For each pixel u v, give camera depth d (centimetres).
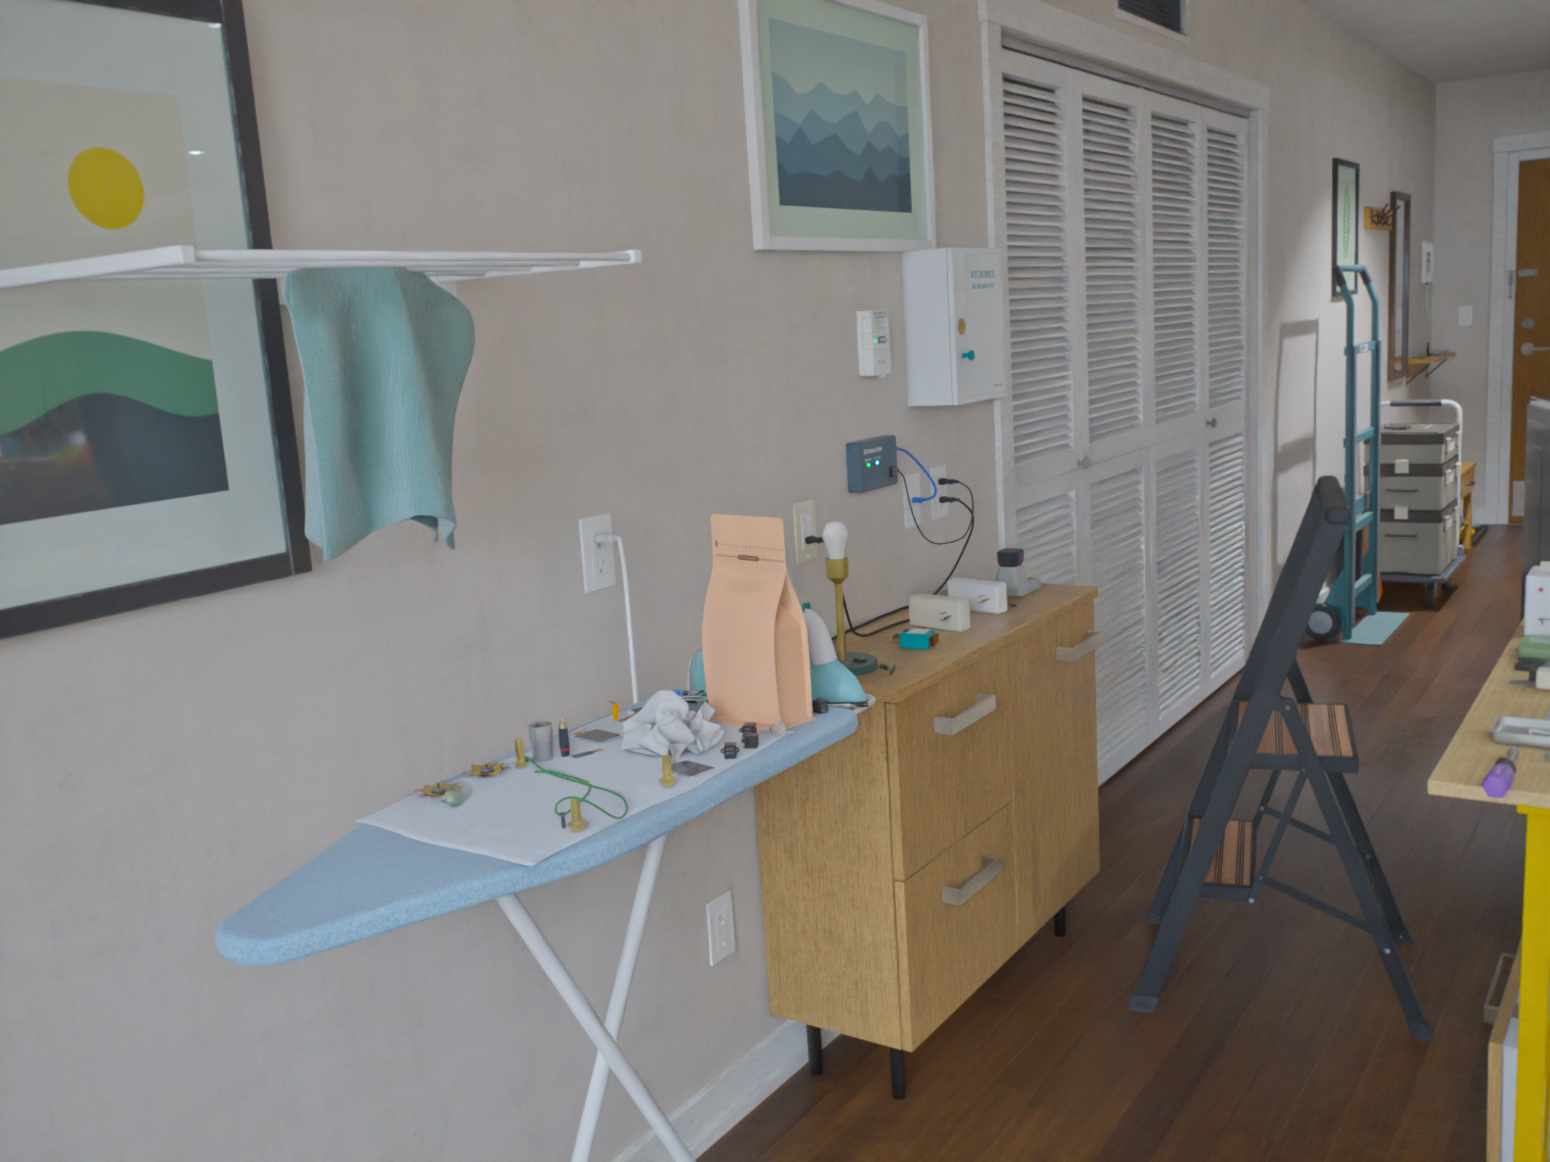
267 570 163.9
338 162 172.4
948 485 313.0
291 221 167.2
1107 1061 263.3
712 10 233.2
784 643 184.7
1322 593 611.7
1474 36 639.4
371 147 176.5
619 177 215.9
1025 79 345.3
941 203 303.7
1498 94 769.7
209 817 162.0
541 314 203.2
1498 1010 232.9
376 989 183.8
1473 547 741.7
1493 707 201.5
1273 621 298.8
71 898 148.7
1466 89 777.9
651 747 175.9
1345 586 560.6
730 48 237.9
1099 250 392.8
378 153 177.4
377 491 154.9
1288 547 564.6
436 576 188.9
